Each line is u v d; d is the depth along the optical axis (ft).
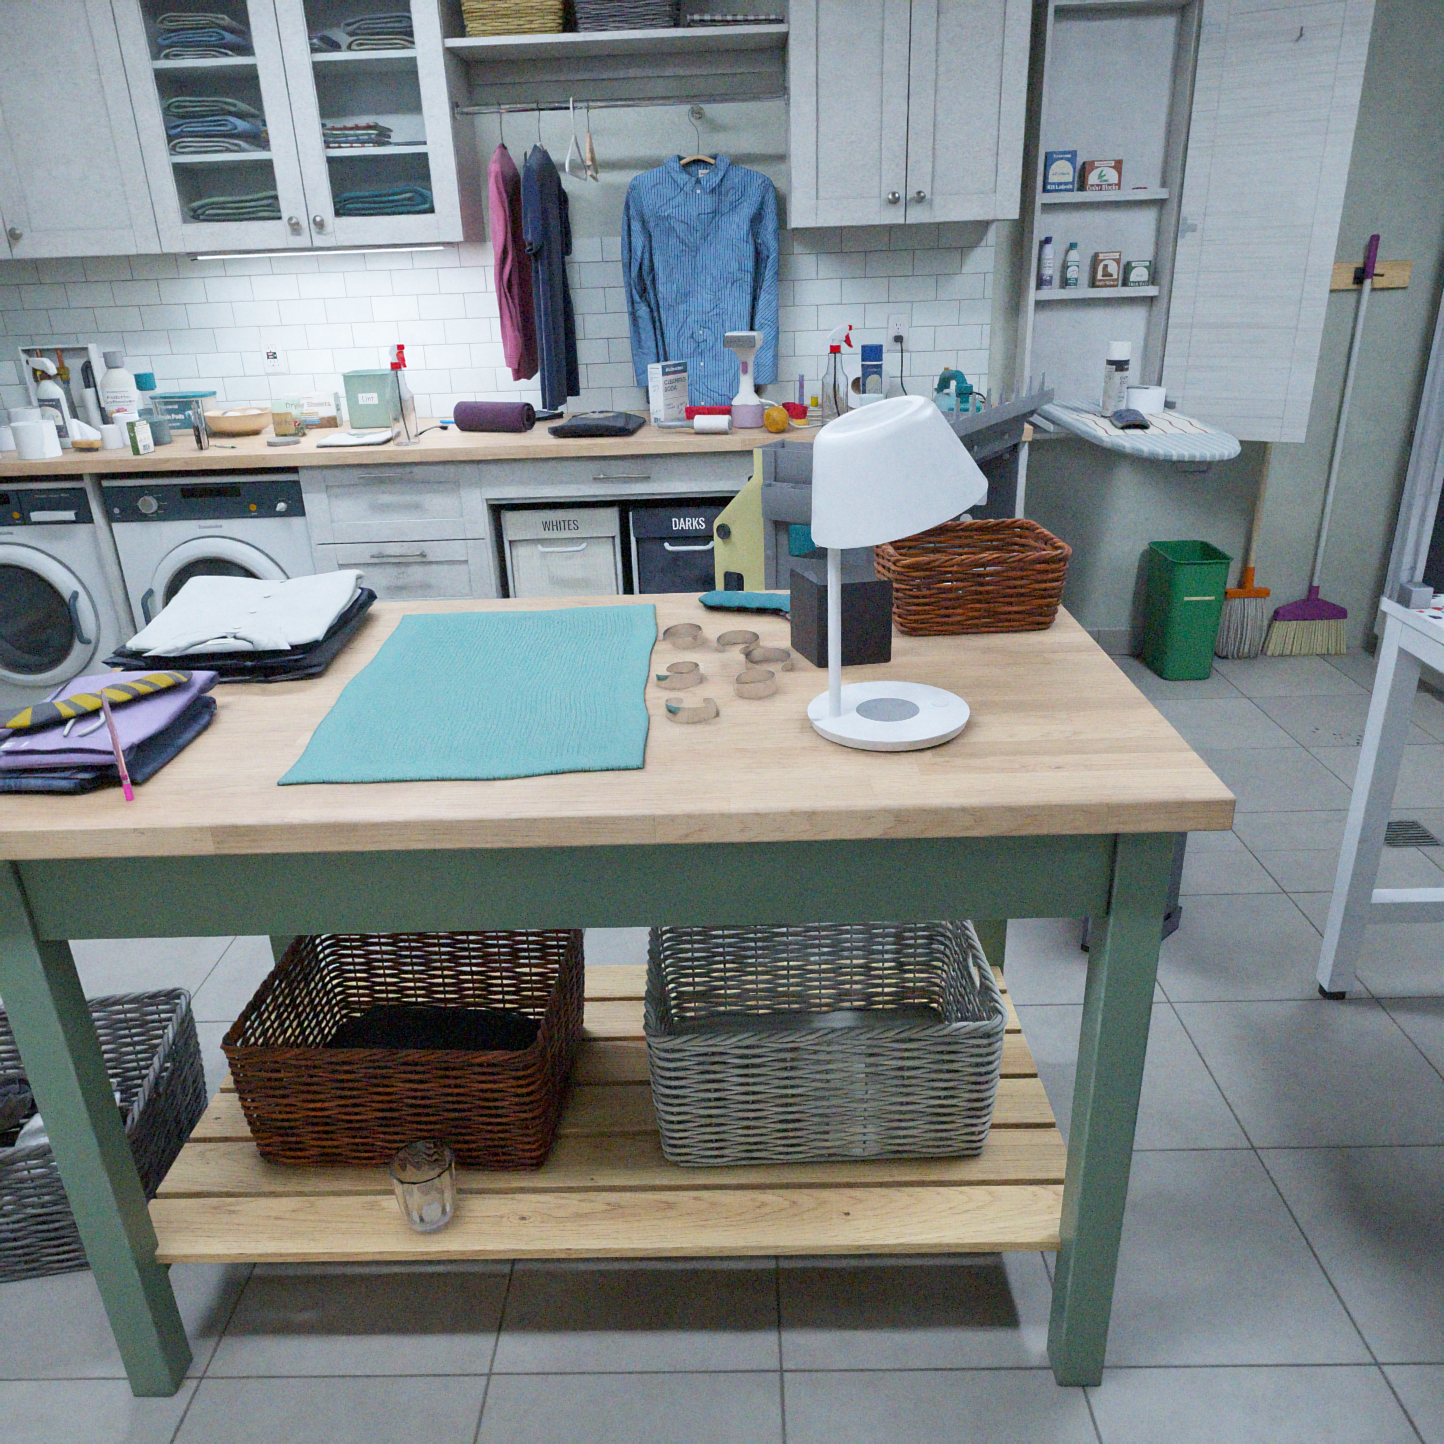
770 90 11.530
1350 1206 5.954
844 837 3.885
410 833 3.905
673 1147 5.351
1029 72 11.433
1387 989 7.614
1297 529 13.163
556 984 5.563
